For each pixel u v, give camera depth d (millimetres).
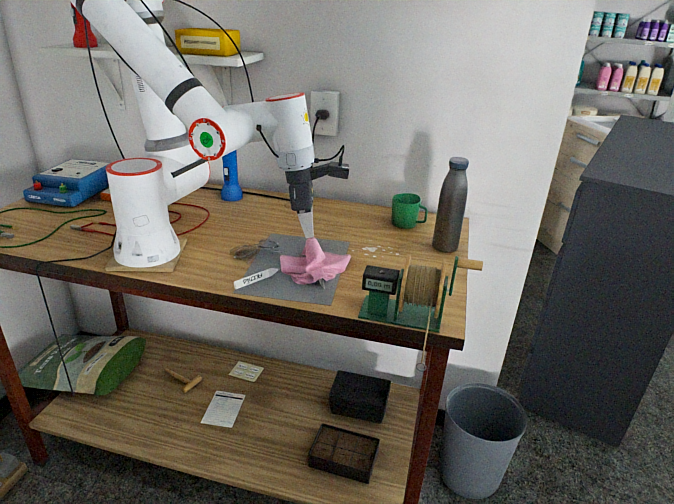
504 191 1395
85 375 1592
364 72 1344
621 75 3488
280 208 1443
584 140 2757
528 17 1183
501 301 1558
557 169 3029
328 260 1169
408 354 1749
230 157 1421
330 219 1387
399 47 1291
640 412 1940
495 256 1493
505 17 1196
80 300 2062
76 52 1339
